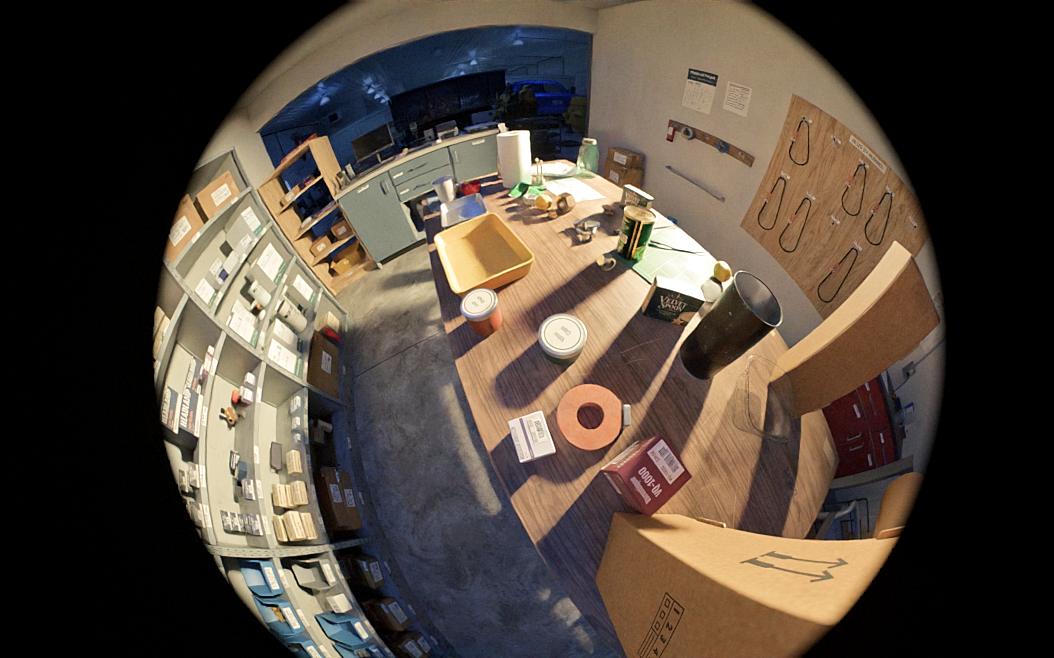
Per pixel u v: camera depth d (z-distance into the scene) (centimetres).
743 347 25.9
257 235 41.8
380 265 191.8
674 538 14.5
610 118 171.1
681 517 23.9
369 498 91.3
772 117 41.9
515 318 45.3
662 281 38.2
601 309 46.1
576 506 28.8
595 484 30.4
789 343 119.8
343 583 31.2
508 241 56.9
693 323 44.4
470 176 168.3
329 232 144.8
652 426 34.4
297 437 61.2
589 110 184.6
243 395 32.3
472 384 38.6
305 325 95.4
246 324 39.2
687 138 113.6
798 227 76.5
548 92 448.0
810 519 17.3
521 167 69.8
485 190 77.8
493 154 159.2
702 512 26.1
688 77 68.3
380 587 53.9
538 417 30.2
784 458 27.6
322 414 102.9
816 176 41.4
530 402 37.1
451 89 324.8
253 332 44.4
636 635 7.1
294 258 81.5
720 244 154.8
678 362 40.0
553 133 302.4
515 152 63.5
